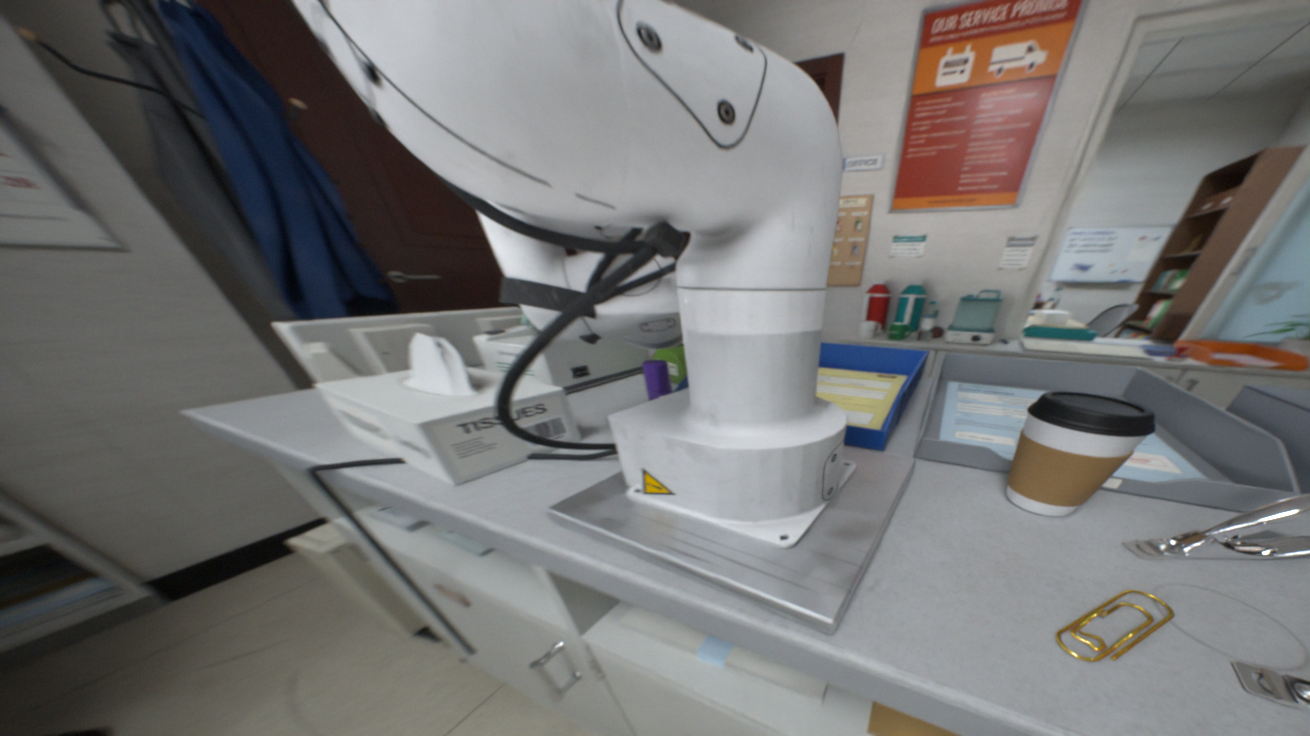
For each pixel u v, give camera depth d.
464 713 0.788
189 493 1.020
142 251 0.872
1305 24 2.286
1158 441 0.397
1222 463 0.337
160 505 0.985
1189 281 3.310
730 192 0.150
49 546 1.098
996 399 0.525
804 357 0.209
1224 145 3.408
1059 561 0.235
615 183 0.127
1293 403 0.341
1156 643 0.183
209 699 0.807
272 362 1.084
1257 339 1.592
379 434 0.335
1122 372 0.534
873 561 0.233
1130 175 3.721
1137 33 1.294
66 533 0.884
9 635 0.846
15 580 0.964
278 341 1.299
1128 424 0.221
